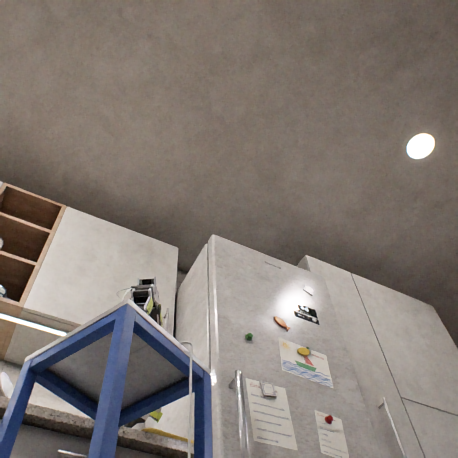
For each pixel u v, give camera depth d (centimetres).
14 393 98.1
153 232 270.6
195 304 190.0
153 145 239.0
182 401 163.5
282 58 215.6
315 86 223.6
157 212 262.7
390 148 243.7
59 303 181.6
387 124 235.9
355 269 291.3
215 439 129.0
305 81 222.1
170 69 217.0
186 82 220.7
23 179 248.2
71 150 239.3
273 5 202.5
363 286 254.1
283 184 254.5
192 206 261.0
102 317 97.7
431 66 219.6
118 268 212.3
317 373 166.0
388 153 245.4
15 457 109.0
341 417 154.8
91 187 252.2
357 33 210.1
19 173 246.1
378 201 262.6
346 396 163.9
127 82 220.0
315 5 202.9
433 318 263.9
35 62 213.5
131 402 114.9
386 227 273.2
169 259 234.7
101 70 216.4
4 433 89.7
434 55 216.7
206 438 95.0
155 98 224.8
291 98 226.7
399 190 258.8
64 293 186.5
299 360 166.8
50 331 178.7
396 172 252.1
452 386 219.3
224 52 213.3
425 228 274.4
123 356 85.6
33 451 111.8
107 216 263.3
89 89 221.4
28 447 112.0
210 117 231.1
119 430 121.6
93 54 212.2
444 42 213.5
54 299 181.9
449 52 216.1
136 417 114.0
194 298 194.2
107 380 81.1
